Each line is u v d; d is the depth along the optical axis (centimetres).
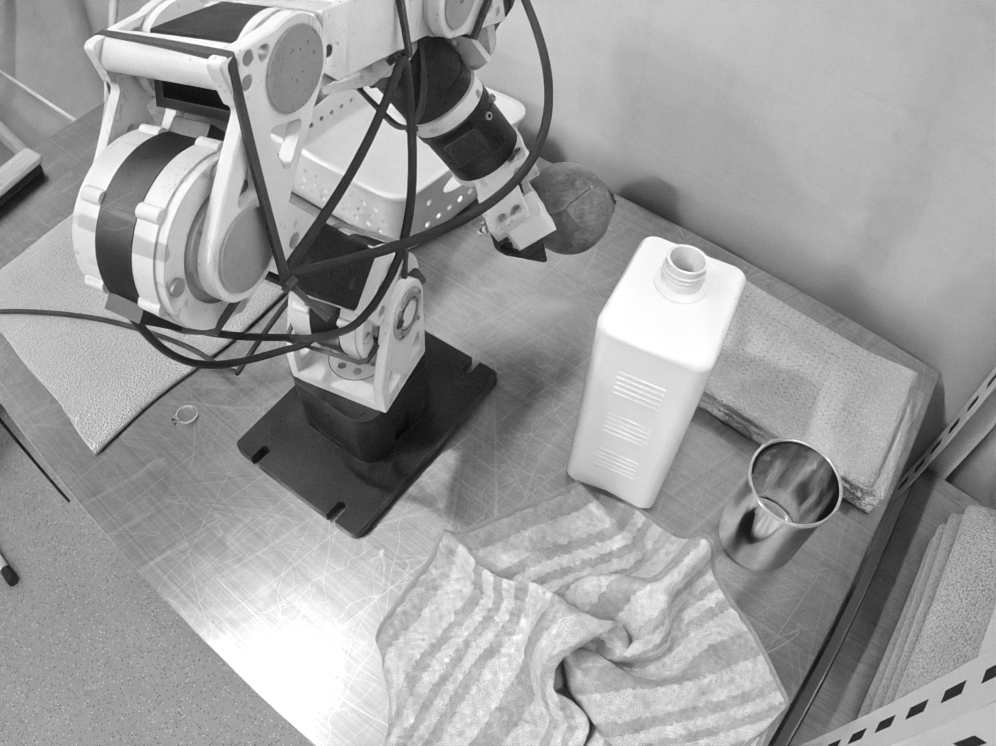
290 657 46.8
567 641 43.5
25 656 124.4
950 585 54.3
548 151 80.9
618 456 50.0
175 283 26.2
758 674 46.5
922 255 59.5
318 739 43.6
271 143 27.3
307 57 27.0
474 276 68.2
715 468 56.9
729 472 56.7
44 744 114.3
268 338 45.7
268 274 31.6
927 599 56.4
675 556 49.9
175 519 52.4
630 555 51.2
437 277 67.9
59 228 70.8
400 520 53.4
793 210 65.9
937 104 49.8
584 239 56.2
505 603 48.8
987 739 28.2
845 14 49.9
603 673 43.9
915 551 65.7
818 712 56.5
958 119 49.3
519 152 49.4
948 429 65.5
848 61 52.5
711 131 65.9
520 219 46.8
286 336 47.6
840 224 63.4
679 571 47.6
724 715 44.4
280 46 25.1
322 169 66.8
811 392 59.1
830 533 53.6
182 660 128.2
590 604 49.1
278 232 30.3
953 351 63.3
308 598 49.4
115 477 54.1
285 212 30.2
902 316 65.1
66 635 128.4
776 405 57.9
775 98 59.3
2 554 137.2
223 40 24.9
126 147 26.5
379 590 50.1
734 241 72.9
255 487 54.4
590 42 67.4
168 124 30.6
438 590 50.0
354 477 54.2
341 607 49.2
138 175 25.6
